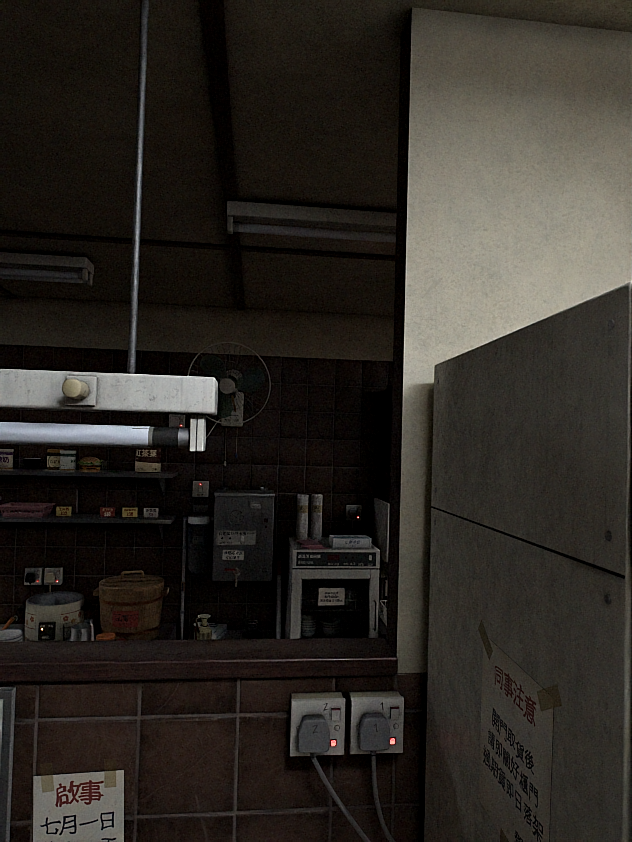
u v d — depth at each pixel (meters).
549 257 1.039
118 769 0.934
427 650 0.996
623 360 0.463
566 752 0.528
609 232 1.053
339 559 2.962
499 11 1.025
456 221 1.021
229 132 1.428
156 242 2.248
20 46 1.152
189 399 0.716
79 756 0.928
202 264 2.546
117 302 3.286
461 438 0.819
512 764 0.633
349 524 3.406
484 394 0.742
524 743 0.607
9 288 3.053
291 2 1.017
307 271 2.607
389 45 1.120
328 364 3.414
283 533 3.361
